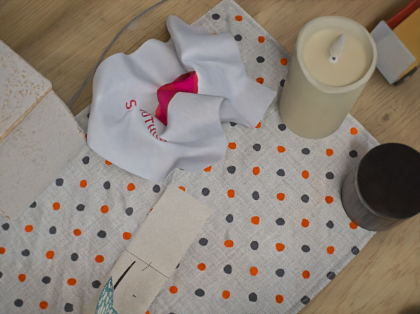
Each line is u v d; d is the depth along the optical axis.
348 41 0.541
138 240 0.617
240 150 0.647
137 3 0.703
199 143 0.622
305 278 0.606
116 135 0.614
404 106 0.662
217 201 0.631
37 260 0.613
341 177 0.637
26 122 0.506
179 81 0.617
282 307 0.598
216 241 0.618
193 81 0.606
